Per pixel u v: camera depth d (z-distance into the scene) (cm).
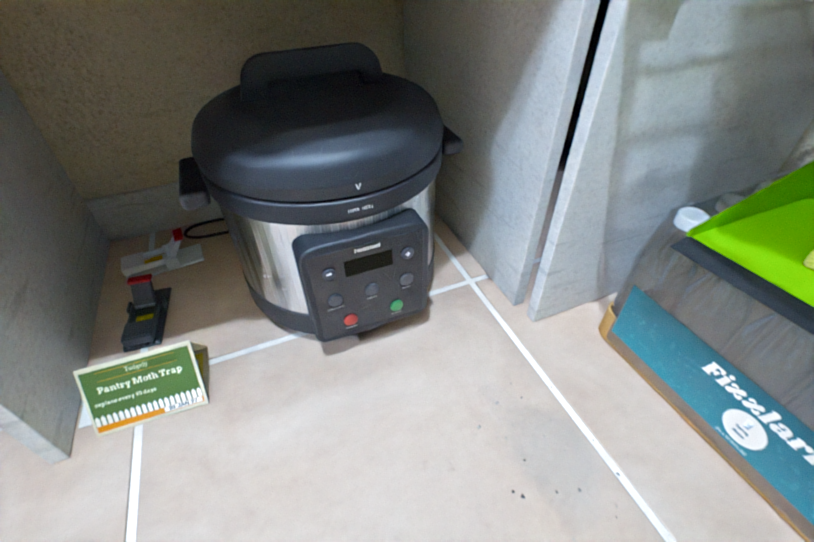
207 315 60.9
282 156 38.8
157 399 48.4
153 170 70.5
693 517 40.4
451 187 70.0
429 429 47.4
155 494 42.6
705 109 44.6
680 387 46.5
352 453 45.5
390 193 43.0
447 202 73.2
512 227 55.7
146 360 47.7
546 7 39.6
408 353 55.3
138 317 59.4
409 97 46.8
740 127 49.1
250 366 54.1
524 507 41.2
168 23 59.2
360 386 51.7
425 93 50.1
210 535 39.8
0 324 40.8
